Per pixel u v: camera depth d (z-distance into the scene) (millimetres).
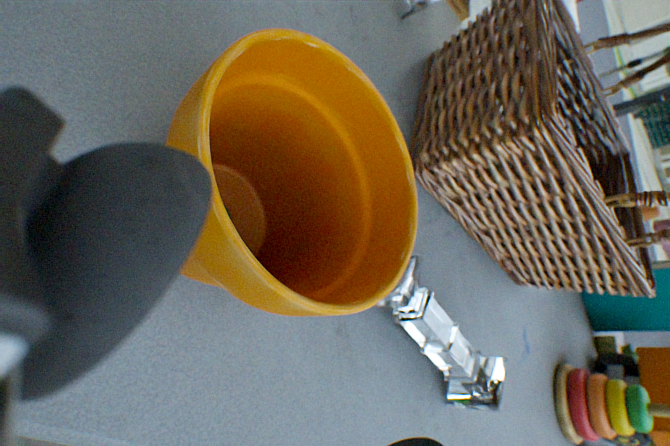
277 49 196
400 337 408
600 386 646
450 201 506
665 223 1305
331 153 263
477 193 482
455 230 541
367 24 493
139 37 274
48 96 226
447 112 480
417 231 473
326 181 272
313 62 217
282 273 255
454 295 503
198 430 246
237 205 288
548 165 390
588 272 553
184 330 254
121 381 222
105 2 262
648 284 525
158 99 274
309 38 200
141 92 267
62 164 51
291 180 286
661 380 735
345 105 243
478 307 542
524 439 558
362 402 351
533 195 439
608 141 669
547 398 648
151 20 283
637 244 462
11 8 222
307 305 162
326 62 218
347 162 261
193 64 300
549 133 360
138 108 263
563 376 680
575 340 815
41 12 233
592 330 922
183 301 257
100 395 214
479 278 562
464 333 501
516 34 440
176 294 255
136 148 53
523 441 555
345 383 341
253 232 293
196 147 145
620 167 669
